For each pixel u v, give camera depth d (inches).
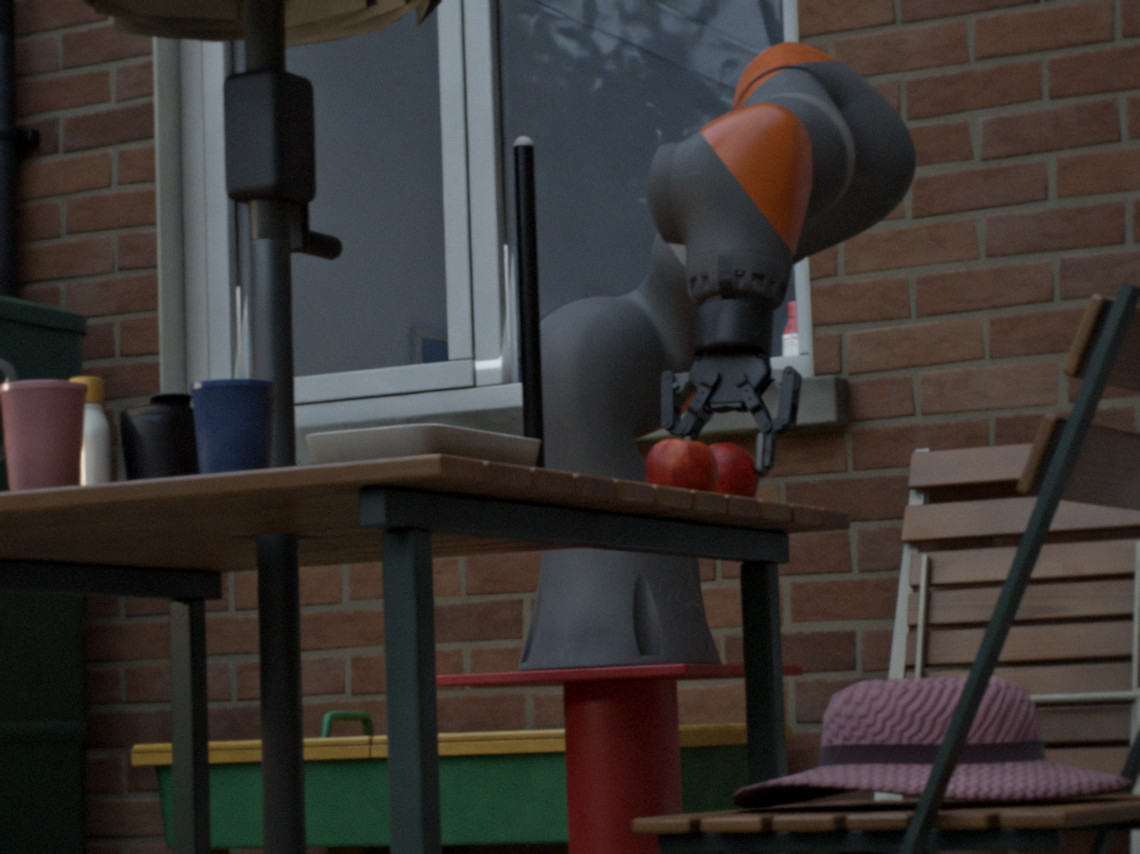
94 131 199.11
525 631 180.46
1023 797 83.32
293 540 102.36
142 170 197.00
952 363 168.74
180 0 108.73
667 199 111.42
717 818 84.42
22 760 181.26
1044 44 167.54
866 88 125.53
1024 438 166.23
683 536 101.29
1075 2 167.01
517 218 104.99
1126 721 154.90
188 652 119.11
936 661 161.31
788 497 172.73
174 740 119.09
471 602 182.41
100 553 108.32
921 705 86.05
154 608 193.54
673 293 130.38
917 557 164.21
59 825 184.13
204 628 119.98
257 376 102.90
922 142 170.67
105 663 195.23
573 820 132.17
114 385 196.66
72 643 186.63
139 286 196.35
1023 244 167.20
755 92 122.18
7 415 92.49
